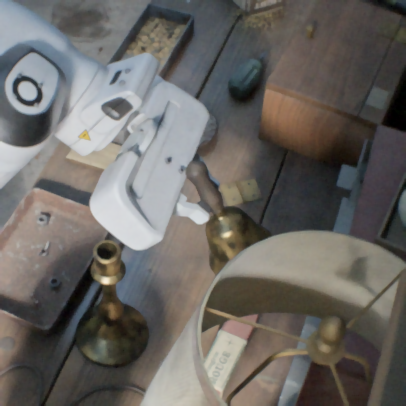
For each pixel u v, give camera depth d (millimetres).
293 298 677
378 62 1129
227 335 947
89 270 1041
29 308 1001
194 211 859
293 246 573
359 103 1075
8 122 698
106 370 954
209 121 1190
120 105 767
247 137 1186
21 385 940
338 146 1118
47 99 722
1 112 695
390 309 609
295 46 1145
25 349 969
